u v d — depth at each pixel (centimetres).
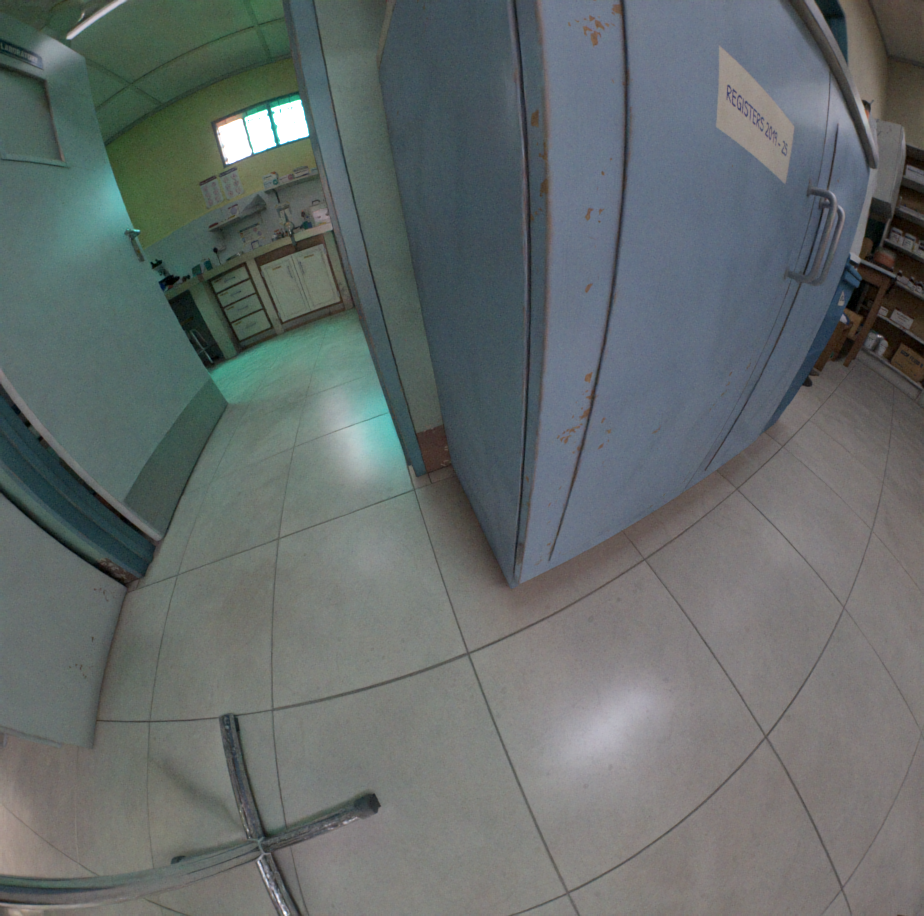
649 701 31.3
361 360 138.0
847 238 15.4
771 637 31.0
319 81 16.4
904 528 28.5
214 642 43.3
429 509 64.1
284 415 108.3
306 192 196.5
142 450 64.2
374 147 25.5
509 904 14.1
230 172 150.0
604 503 32.5
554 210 9.8
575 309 13.8
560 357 15.7
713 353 20.9
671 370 20.1
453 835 22.3
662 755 25.2
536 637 42.0
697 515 52.3
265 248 183.7
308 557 57.9
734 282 15.5
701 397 25.4
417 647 43.0
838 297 28.2
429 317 40.3
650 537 51.2
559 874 16.6
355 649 43.3
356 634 45.2
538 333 14.9
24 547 21.5
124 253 53.9
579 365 16.6
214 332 203.4
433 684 38.5
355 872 17.6
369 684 38.9
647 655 36.3
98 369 47.0
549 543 34.7
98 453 45.4
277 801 24.0
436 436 65.7
